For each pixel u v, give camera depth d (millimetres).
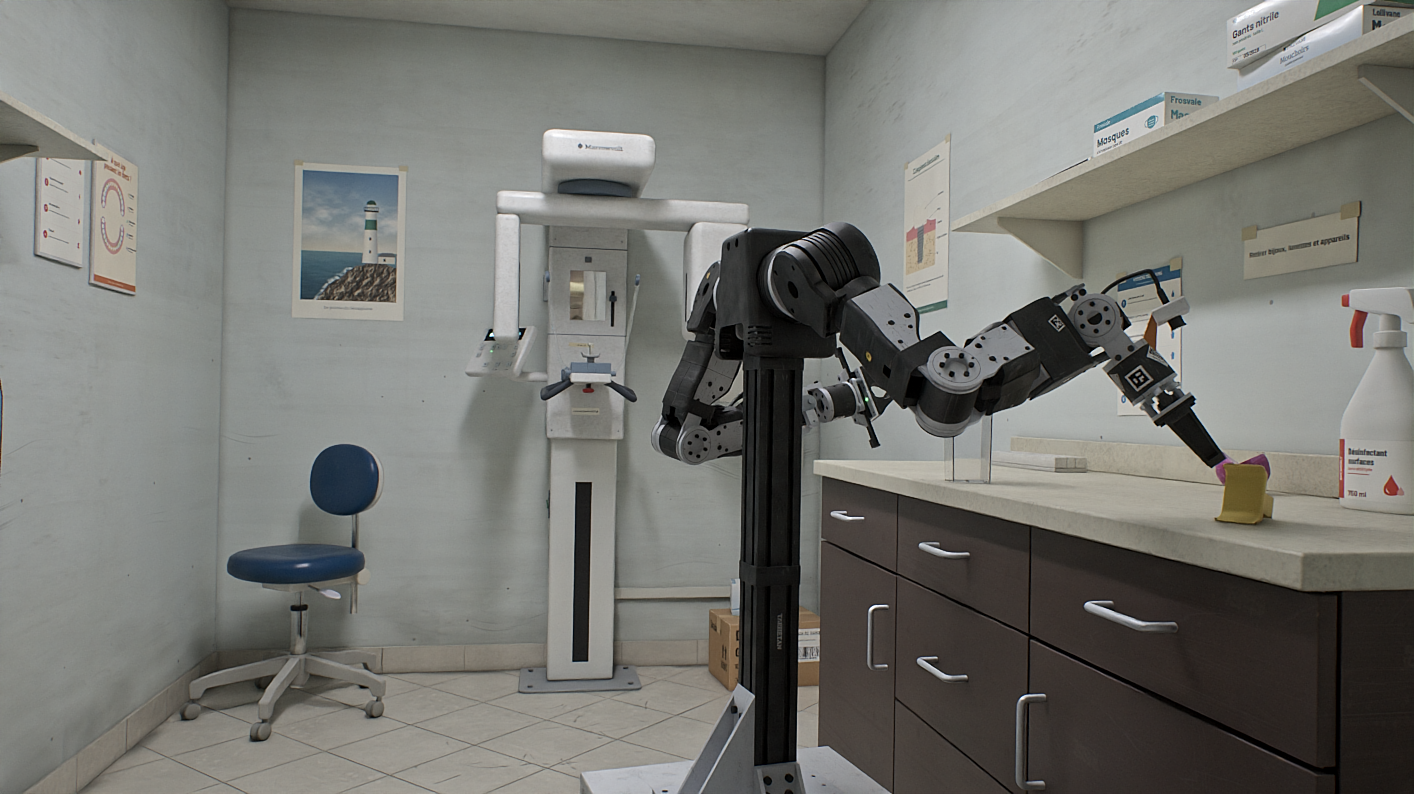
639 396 3809
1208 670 926
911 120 3002
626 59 3811
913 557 1662
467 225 3703
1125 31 1895
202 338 3344
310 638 3596
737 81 3885
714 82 3869
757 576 1239
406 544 3656
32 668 2260
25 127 1819
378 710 3115
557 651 3531
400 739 2917
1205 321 1650
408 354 3663
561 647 3534
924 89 2903
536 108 3750
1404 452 1128
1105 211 1927
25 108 1734
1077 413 2039
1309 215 1430
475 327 3705
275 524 3578
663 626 3818
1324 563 791
